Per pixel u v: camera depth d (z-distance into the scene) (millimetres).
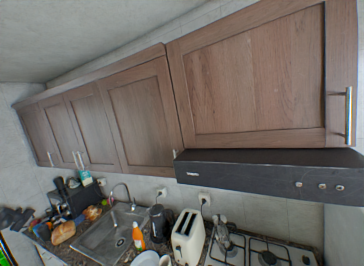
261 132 550
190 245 853
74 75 1483
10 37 804
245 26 496
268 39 484
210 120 634
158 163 837
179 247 852
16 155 1499
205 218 1187
